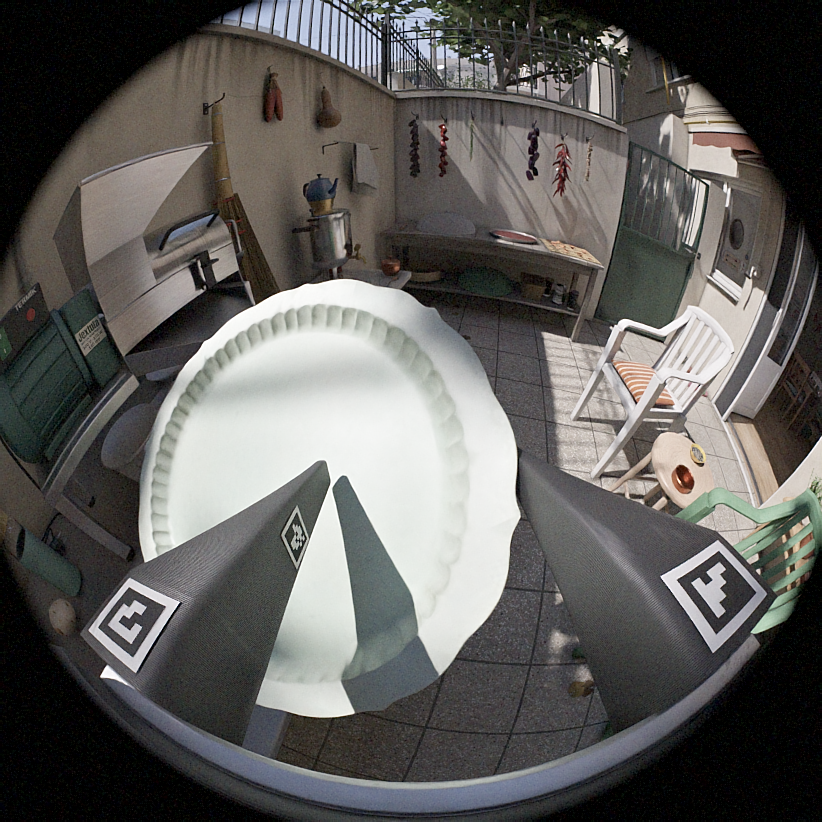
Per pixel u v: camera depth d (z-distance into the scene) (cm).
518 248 168.9
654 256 169.0
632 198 244.8
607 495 5.2
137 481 35.3
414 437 10.8
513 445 8.5
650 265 176.5
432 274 216.1
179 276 32.7
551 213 182.9
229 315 41.1
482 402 9.4
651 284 187.8
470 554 7.7
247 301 44.6
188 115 32.0
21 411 9.5
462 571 7.5
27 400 10.5
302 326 14.7
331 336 14.0
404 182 197.5
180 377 14.7
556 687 56.8
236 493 11.7
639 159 191.7
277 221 95.6
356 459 11.0
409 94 132.3
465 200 197.7
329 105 79.3
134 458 38.5
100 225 14.3
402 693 5.8
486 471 8.6
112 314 22.6
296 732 45.3
